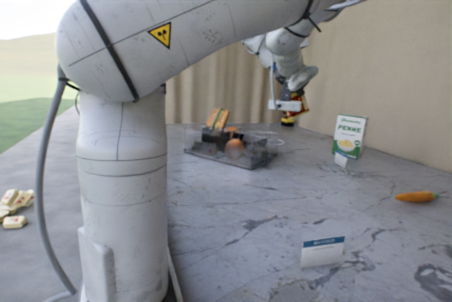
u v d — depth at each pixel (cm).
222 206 65.6
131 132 26.1
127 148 24.0
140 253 27.2
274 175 89.4
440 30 105.9
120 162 23.8
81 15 19.1
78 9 19.1
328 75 165.1
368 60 136.9
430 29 109.1
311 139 150.7
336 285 41.7
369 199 74.7
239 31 23.6
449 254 51.4
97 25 19.1
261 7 23.2
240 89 185.3
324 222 60.8
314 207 67.9
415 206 71.9
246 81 185.2
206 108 179.9
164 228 29.7
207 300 37.4
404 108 120.9
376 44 132.2
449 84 104.9
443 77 107.1
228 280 41.5
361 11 140.6
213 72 174.1
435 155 109.8
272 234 54.8
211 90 177.1
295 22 27.8
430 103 112.0
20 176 279.9
